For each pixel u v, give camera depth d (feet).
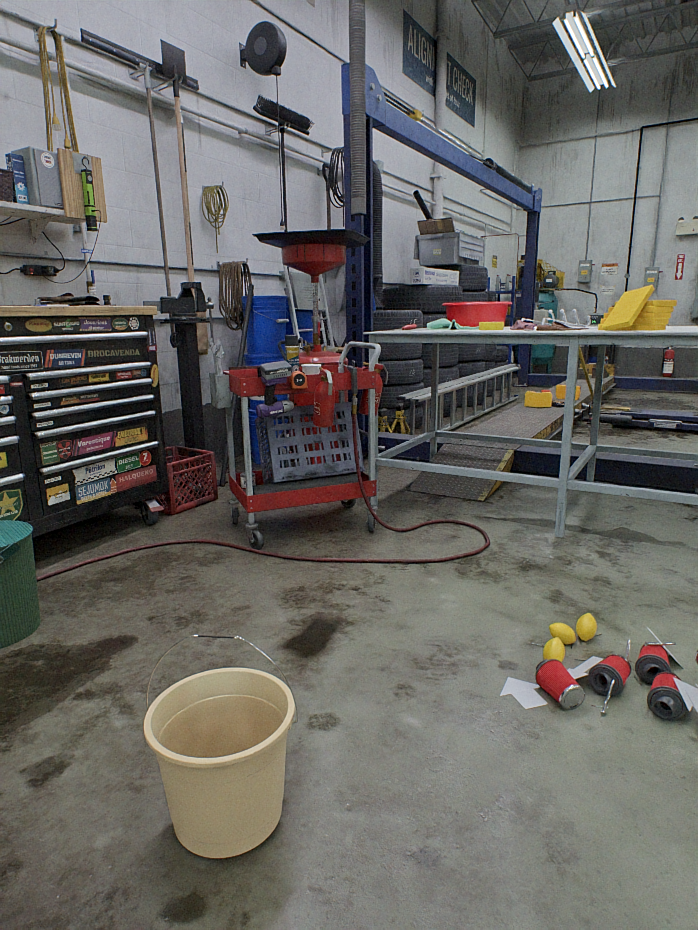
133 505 10.894
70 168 9.069
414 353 16.890
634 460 11.283
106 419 8.672
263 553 8.514
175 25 11.525
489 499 10.898
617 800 4.174
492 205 28.710
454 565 8.087
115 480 8.987
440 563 8.158
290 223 15.315
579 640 6.202
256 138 13.856
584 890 3.531
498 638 6.265
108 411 8.742
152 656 6.039
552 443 11.462
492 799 4.200
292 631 6.471
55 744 4.815
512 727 4.923
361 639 6.290
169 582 7.714
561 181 30.718
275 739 3.592
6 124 9.042
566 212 30.916
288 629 6.514
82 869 3.719
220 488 11.875
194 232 12.537
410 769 4.489
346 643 6.218
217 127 12.765
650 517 9.819
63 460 8.201
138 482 9.367
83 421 8.403
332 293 17.084
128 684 5.585
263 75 13.018
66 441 8.206
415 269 17.779
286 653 6.053
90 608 7.059
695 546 8.594
